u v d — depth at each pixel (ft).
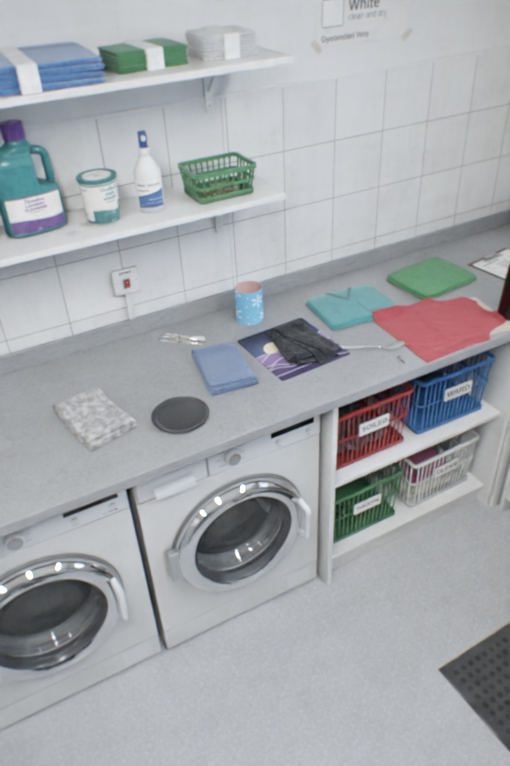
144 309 7.248
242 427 5.914
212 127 6.558
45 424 6.069
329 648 7.335
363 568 8.191
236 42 5.484
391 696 6.865
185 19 5.936
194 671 7.181
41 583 5.713
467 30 7.425
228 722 6.718
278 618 7.669
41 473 5.538
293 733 6.601
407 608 7.705
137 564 6.407
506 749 6.393
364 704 6.808
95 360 6.900
